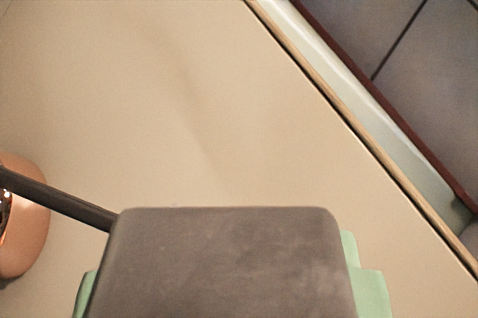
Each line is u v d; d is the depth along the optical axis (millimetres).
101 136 382
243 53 360
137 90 378
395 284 318
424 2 1190
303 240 119
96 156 382
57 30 403
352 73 1097
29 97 403
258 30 358
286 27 610
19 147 401
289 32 615
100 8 394
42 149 395
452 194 1015
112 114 382
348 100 725
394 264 319
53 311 378
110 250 117
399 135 831
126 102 380
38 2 410
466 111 1140
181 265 113
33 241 380
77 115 390
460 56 1155
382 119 787
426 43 1178
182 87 369
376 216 325
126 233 121
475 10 1156
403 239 319
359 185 330
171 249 117
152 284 108
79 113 389
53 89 398
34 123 399
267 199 344
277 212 128
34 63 405
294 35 621
